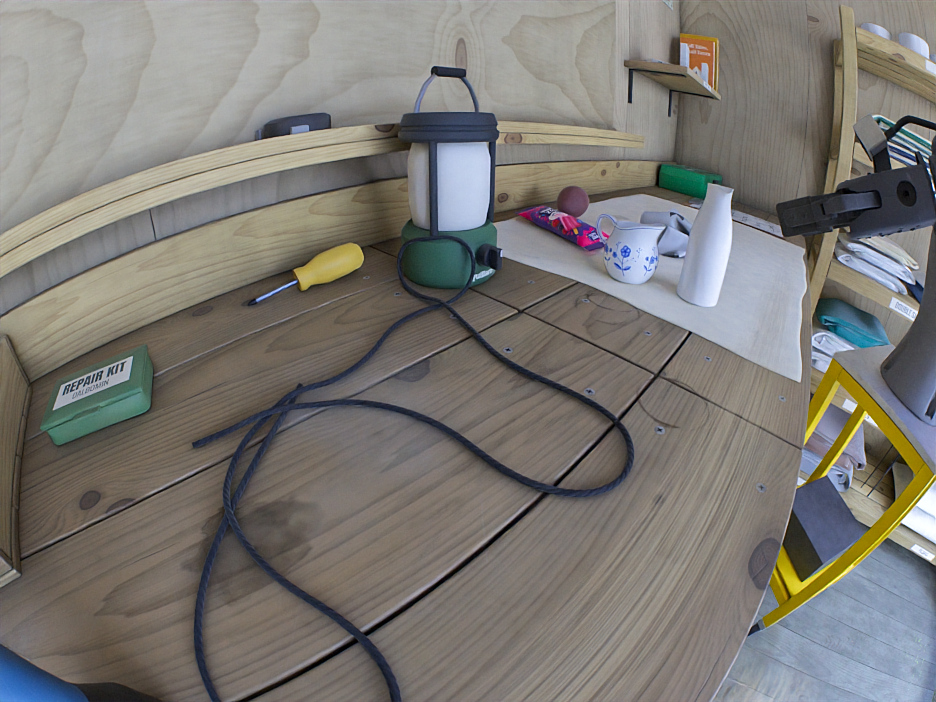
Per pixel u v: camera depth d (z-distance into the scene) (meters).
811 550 0.585
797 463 0.197
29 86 0.138
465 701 0.106
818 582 0.482
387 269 0.472
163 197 0.262
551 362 0.309
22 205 0.192
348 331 0.348
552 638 0.131
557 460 0.224
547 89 0.671
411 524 0.186
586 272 0.468
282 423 0.246
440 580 0.161
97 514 0.153
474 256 0.407
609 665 0.115
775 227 0.858
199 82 0.294
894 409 0.391
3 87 0.108
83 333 0.295
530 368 0.303
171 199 0.269
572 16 0.622
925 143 0.359
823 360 0.882
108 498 0.166
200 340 0.333
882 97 0.529
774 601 0.717
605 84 0.795
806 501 0.703
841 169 0.607
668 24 0.936
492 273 0.442
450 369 0.302
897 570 0.561
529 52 0.597
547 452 0.229
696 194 1.080
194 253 0.374
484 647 0.129
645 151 1.107
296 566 0.158
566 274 0.460
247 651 0.114
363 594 0.150
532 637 0.132
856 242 0.698
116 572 0.125
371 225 0.538
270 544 0.167
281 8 0.308
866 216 0.174
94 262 0.296
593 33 0.688
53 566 0.107
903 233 0.668
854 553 0.406
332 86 0.409
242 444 0.219
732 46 0.898
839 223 0.206
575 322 0.364
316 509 0.190
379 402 0.259
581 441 0.236
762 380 0.281
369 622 0.138
